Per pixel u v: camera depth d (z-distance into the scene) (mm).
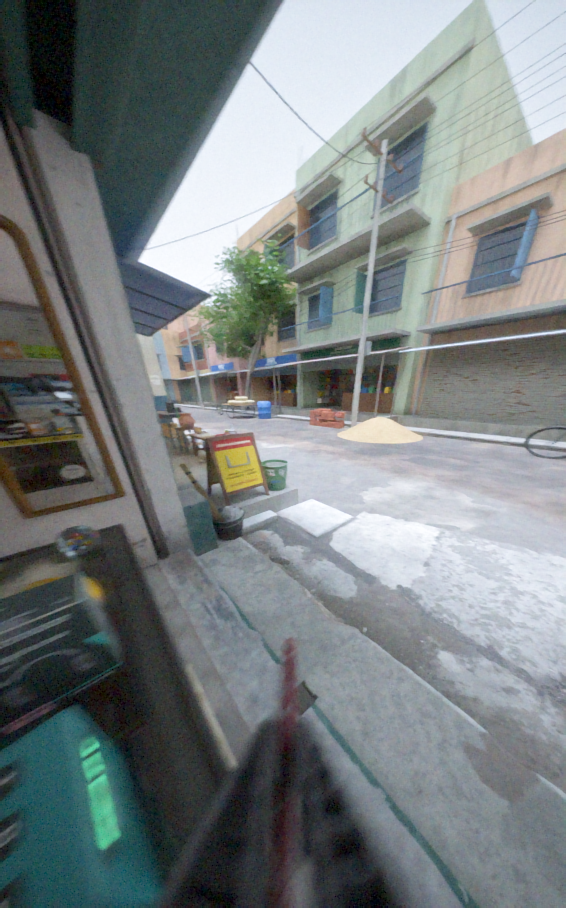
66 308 939
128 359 1110
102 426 1108
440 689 1039
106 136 790
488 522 2296
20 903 85
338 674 1005
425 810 680
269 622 1235
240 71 1006
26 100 678
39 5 596
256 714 798
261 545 2020
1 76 680
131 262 2064
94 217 907
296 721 88
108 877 94
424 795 705
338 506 2657
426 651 1191
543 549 1909
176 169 1446
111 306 1015
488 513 2455
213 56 959
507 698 1008
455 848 623
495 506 2597
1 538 1026
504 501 2705
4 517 1009
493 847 623
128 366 1119
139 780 174
